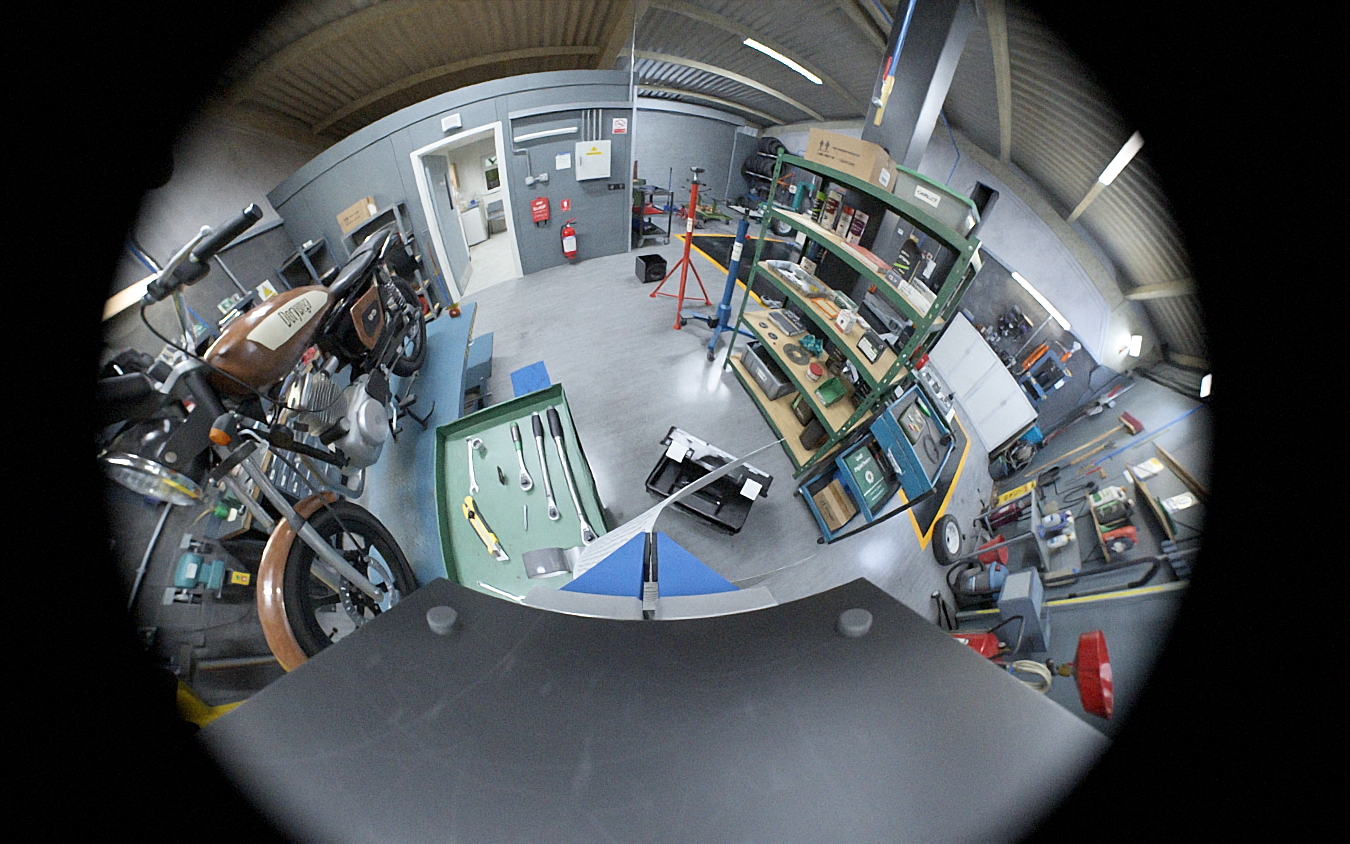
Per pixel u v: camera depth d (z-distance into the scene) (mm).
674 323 2266
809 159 649
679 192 5020
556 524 558
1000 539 718
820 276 1401
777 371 1864
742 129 3602
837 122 1924
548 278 2700
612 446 1614
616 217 2619
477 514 529
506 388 1808
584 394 1808
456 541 495
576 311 2319
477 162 2611
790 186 3963
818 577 1191
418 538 690
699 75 1669
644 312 2334
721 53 1036
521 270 2683
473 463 616
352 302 518
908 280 610
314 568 198
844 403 1254
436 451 572
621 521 1377
